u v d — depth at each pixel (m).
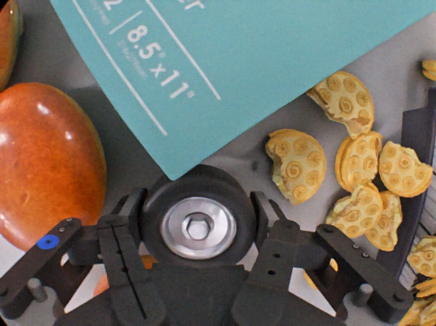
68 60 0.121
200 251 0.125
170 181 0.108
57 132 0.091
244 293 0.053
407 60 0.158
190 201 0.119
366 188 0.146
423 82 0.167
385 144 0.173
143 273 0.060
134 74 0.077
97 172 0.110
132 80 0.077
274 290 0.055
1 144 0.079
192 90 0.082
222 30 0.078
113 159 0.143
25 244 0.095
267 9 0.078
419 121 0.148
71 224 0.083
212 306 0.058
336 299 0.078
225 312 0.056
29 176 0.086
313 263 0.098
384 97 0.163
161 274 0.068
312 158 0.148
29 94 0.085
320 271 0.098
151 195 0.108
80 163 0.099
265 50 0.082
